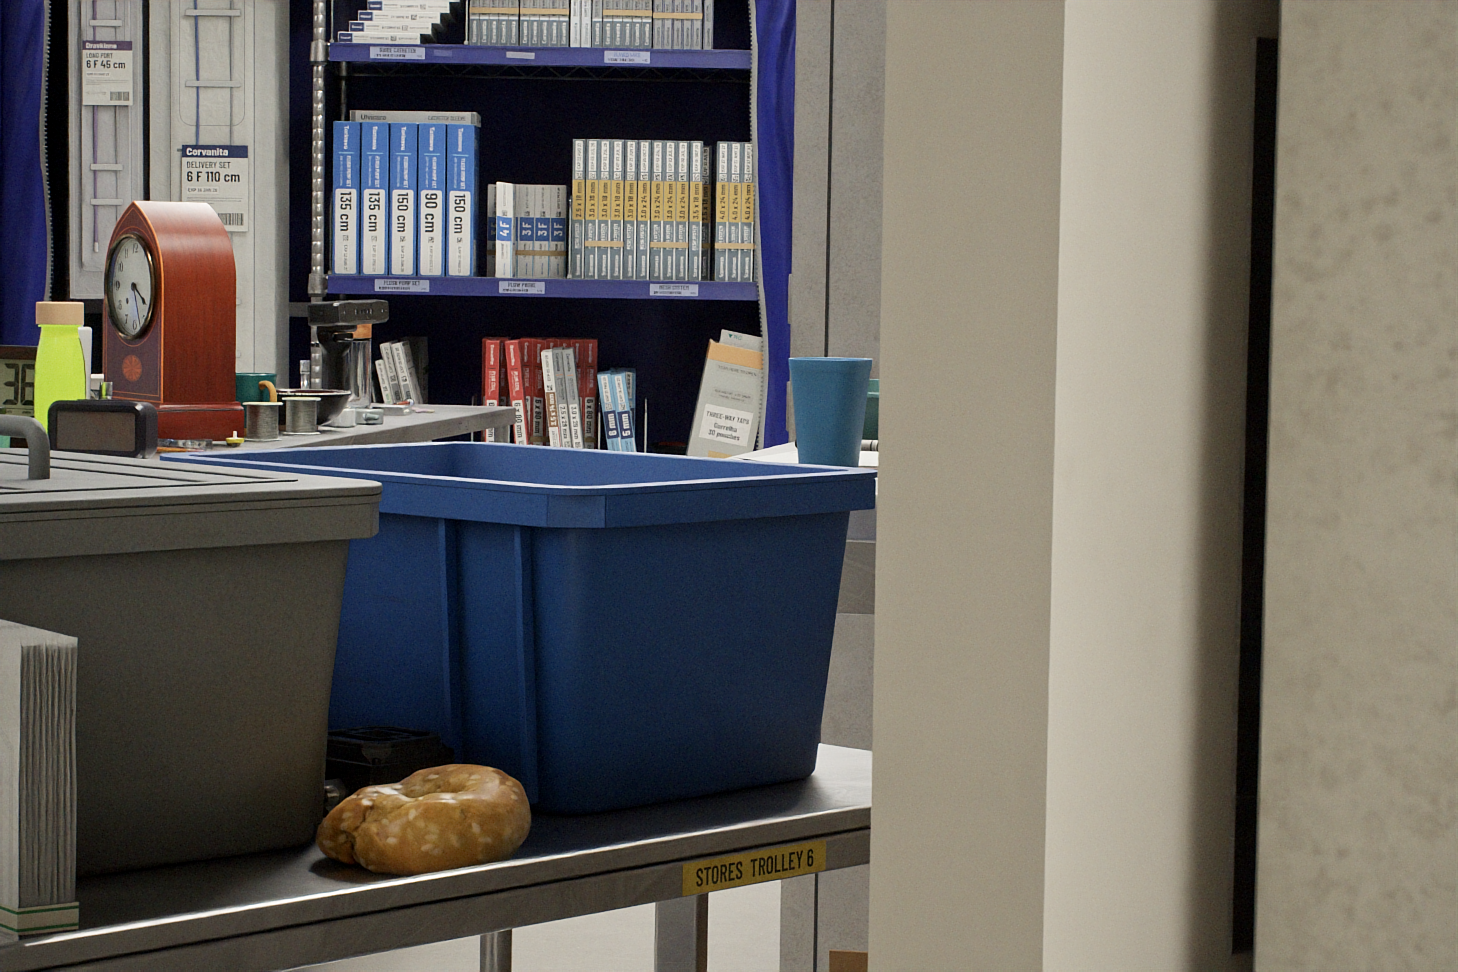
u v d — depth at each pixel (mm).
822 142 4007
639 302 7507
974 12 764
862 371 2831
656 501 1998
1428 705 745
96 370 7483
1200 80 785
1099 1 755
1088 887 772
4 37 6771
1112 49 760
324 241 7478
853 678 4040
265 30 6884
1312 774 767
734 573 2084
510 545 2009
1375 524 753
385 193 6865
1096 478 765
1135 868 785
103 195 6894
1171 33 776
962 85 767
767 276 6842
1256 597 812
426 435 5334
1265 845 776
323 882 1794
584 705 2000
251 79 6886
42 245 6795
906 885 788
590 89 7474
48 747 1600
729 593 2083
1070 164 751
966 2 765
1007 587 764
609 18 6865
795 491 2094
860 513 2678
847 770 2215
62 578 1754
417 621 2071
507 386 7092
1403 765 750
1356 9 751
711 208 7500
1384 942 755
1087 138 755
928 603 780
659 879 1863
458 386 7508
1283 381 768
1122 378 770
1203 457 795
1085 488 762
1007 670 765
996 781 768
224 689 1838
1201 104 786
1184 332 786
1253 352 805
